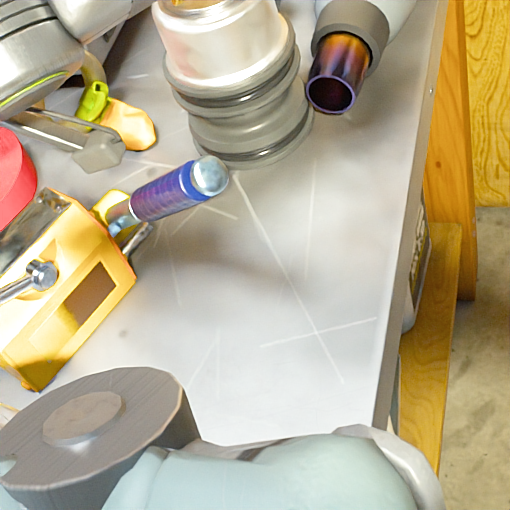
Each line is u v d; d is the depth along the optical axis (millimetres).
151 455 59
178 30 471
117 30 652
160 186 405
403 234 484
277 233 503
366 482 52
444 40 967
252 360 449
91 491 58
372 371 426
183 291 493
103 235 470
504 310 1366
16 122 437
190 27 467
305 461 53
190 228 525
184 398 65
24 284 437
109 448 60
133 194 444
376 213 493
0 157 581
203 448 62
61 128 448
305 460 53
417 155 529
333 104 533
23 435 65
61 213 458
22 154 578
